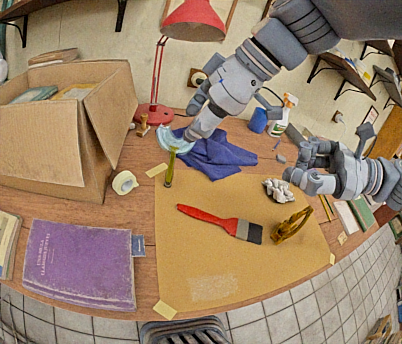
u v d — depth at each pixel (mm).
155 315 210
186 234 343
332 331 647
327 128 971
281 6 99
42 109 155
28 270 147
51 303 148
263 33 127
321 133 999
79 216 297
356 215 522
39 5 167
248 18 475
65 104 163
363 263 1228
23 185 256
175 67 611
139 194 383
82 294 171
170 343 458
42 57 309
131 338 572
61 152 194
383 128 1012
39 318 382
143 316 203
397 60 422
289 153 723
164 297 238
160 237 323
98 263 219
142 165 450
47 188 275
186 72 635
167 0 384
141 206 363
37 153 182
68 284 172
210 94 190
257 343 658
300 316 812
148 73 609
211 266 303
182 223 359
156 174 439
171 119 637
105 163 338
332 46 107
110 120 264
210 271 295
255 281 293
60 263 189
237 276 297
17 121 146
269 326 760
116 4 357
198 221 373
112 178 393
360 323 614
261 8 437
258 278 299
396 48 318
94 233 252
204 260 310
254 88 184
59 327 422
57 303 155
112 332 561
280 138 812
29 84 301
